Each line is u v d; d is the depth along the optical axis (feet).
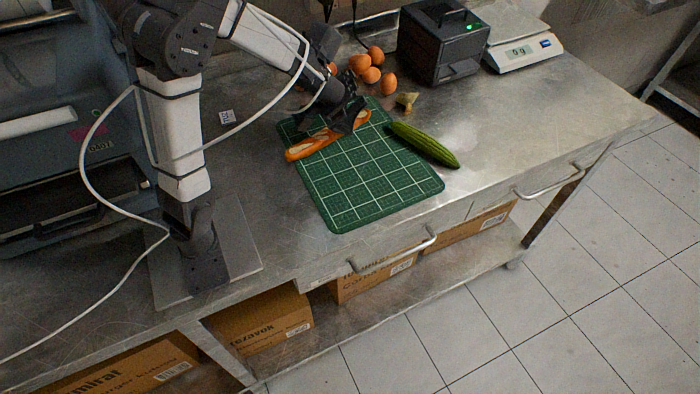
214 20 1.448
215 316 3.632
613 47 6.103
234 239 2.303
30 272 2.210
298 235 2.353
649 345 4.763
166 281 2.139
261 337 3.800
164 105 1.537
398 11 3.675
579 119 2.988
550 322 4.946
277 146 2.826
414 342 4.802
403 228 2.473
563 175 3.375
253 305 3.696
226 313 3.649
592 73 3.354
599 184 6.349
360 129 2.916
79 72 1.784
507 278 5.326
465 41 2.973
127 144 1.989
